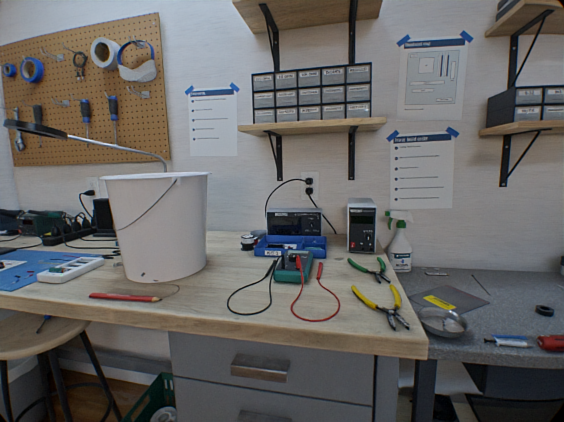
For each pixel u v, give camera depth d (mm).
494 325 647
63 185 1345
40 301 597
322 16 921
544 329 621
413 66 940
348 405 513
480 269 977
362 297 547
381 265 712
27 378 1130
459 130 941
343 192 1060
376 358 510
